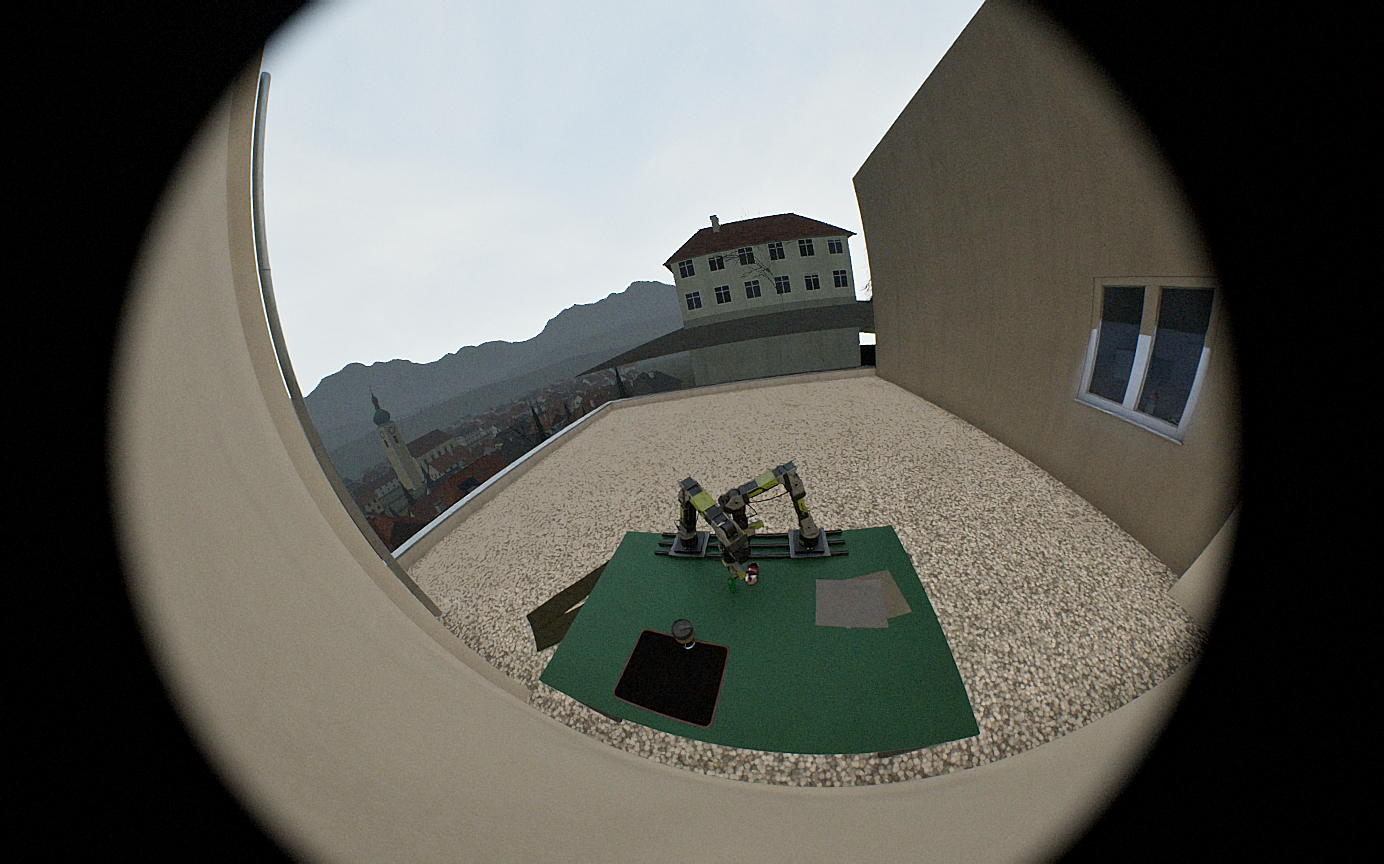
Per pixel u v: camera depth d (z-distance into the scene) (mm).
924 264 2991
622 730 960
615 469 4291
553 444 6010
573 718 1026
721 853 53
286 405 378
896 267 3863
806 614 790
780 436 4056
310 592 80
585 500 3533
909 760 456
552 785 98
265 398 302
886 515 1958
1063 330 968
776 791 375
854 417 4033
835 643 651
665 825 86
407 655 194
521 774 92
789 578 963
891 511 1976
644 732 943
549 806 65
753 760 723
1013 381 1791
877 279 4783
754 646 736
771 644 726
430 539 2942
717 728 507
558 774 130
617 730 960
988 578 1011
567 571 2287
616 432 6247
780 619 806
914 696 392
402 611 692
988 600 896
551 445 5941
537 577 2248
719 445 4272
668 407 7369
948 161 1498
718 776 682
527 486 4397
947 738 247
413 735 56
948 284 2585
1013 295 1488
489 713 230
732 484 3140
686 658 747
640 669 730
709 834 80
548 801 70
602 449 5346
